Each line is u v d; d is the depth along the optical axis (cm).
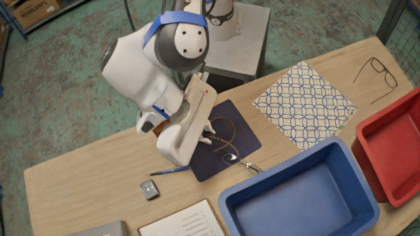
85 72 213.2
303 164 67.4
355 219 61.7
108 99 197.9
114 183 76.1
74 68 217.0
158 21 43.3
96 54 221.3
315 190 69.5
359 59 88.9
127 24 234.5
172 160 57.9
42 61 227.6
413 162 68.2
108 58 46.3
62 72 216.8
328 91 83.4
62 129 189.6
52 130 190.0
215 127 81.6
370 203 55.1
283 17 221.3
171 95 53.5
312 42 206.2
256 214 68.4
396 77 83.9
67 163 80.1
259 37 114.9
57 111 197.9
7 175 173.9
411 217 60.4
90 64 216.7
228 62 109.9
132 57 48.0
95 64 216.0
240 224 67.4
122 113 191.1
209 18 106.7
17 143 187.4
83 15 251.1
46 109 200.1
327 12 221.9
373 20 215.1
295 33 211.8
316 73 87.1
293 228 65.3
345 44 203.2
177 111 60.8
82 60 220.2
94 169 78.6
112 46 47.2
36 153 181.7
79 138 184.7
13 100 209.9
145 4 245.4
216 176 74.9
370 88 82.9
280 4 229.5
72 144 182.9
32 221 70.7
